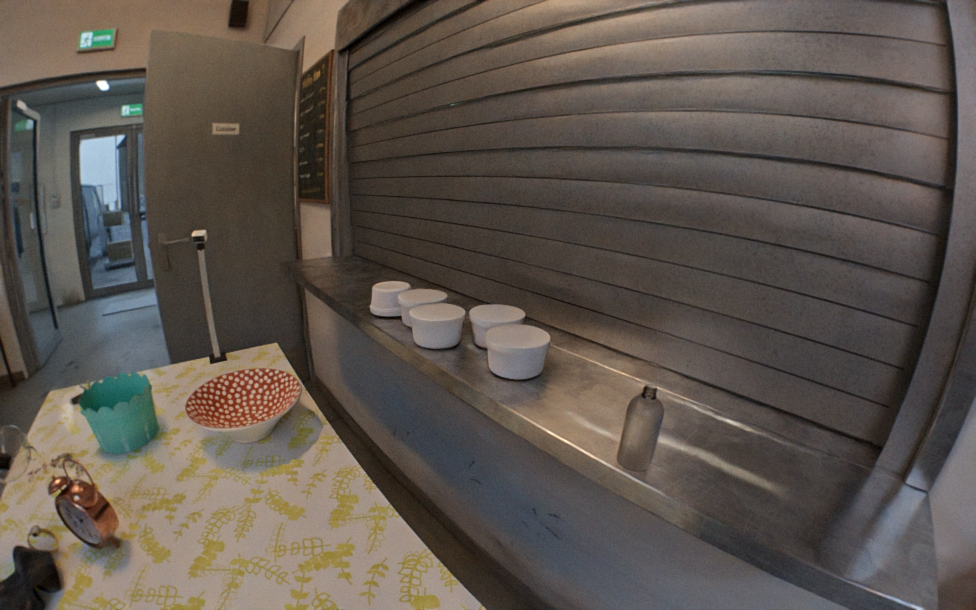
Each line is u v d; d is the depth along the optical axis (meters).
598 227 0.806
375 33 1.261
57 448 0.544
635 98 0.663
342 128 1.544
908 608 0.193
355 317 1.007
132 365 2.338
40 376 1.868
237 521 0.539
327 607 0.426
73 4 1.339
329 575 0.479
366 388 1.747
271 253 2.081
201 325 1.754
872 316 0.446
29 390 1.662
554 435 0.544
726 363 0.656
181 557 0.434
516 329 0.746
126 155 3.757
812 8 0.383
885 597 0.217
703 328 0.682
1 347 1.522
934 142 0.313
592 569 0.884
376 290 0.976
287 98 1.916
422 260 1.342
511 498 1.081
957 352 0.313
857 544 0.292
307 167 1.880
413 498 1.579
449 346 0.817
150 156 1.334
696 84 0.572
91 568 0.338
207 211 1.675
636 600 0.788
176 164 1.464
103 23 1.605
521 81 0.842
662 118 0.635
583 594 0.924
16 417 1.359
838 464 0.433
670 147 0.638
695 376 0.708
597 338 0.868
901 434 0.381
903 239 0.386
